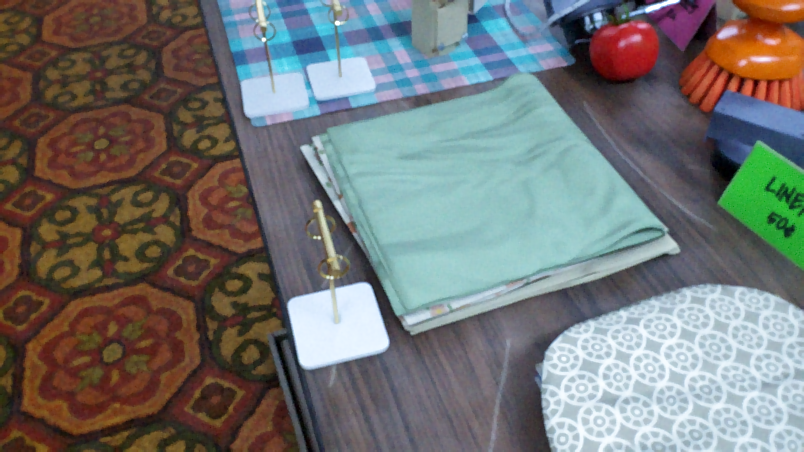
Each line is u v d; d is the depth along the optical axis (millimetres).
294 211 569
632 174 592
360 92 677
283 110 658
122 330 1415
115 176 1752
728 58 627
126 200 1689
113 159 1799
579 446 385
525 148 592
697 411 396
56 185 1733
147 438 1246
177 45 2188
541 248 513
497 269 500
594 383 407
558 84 688
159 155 1807
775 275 511
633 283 508
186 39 2213
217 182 1728
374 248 517
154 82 2045
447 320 483
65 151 1827
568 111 656
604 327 442
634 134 630
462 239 520
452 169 577
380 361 465
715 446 381
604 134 631
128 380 1332
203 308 1451
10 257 1564
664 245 527
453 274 495
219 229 1612
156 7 2364
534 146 591
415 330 478
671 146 617
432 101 672
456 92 682
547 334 478
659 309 450
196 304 1458
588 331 439
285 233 551
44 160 1802
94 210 1666
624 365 416
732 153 568
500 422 432
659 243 528
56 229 1624
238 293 1477
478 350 470
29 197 1704
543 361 463
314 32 764
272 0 818
